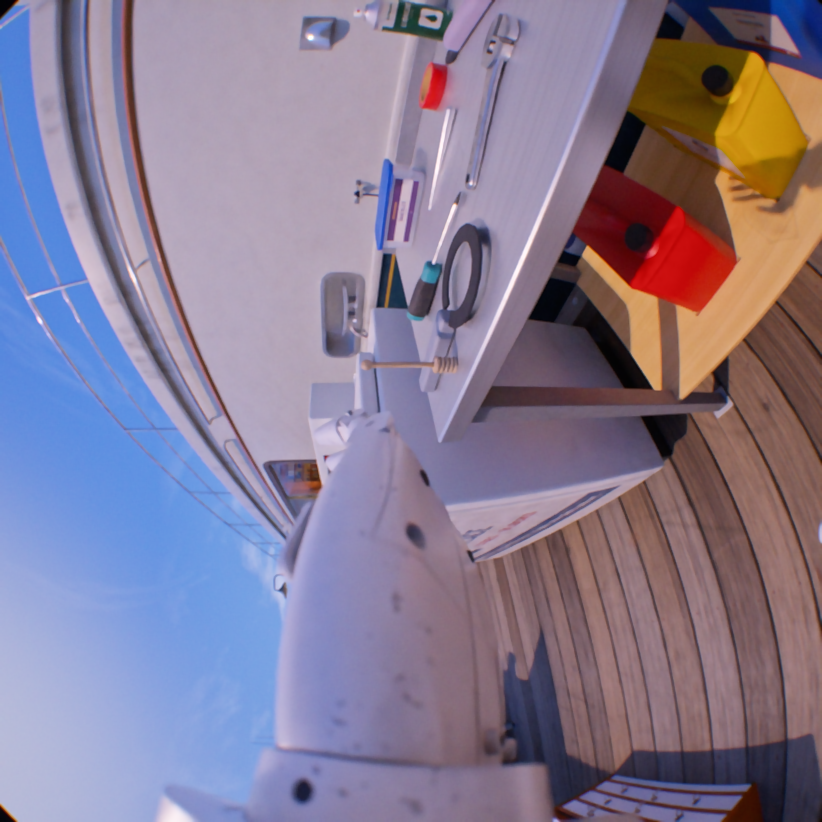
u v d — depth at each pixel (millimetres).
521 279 230
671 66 171
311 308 1305
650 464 725
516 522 846
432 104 359
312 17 389
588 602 1132
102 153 464
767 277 303
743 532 533
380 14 230
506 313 259
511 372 817
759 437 516
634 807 349
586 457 695
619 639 912
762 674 321
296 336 1418
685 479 758
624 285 664
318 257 1109
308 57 500
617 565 1008
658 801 314
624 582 956
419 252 514
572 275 821
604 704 873
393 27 258
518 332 280
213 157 681
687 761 379
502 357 307
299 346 1474
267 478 2637
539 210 184
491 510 659
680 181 425
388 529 57
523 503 667
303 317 1336
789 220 224
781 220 240
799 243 221
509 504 652
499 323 268
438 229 405
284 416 1922
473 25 196
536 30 121
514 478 626
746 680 360
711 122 191
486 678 55
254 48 427
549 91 138
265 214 911
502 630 1877
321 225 1001
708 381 680
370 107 678
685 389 522
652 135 443
